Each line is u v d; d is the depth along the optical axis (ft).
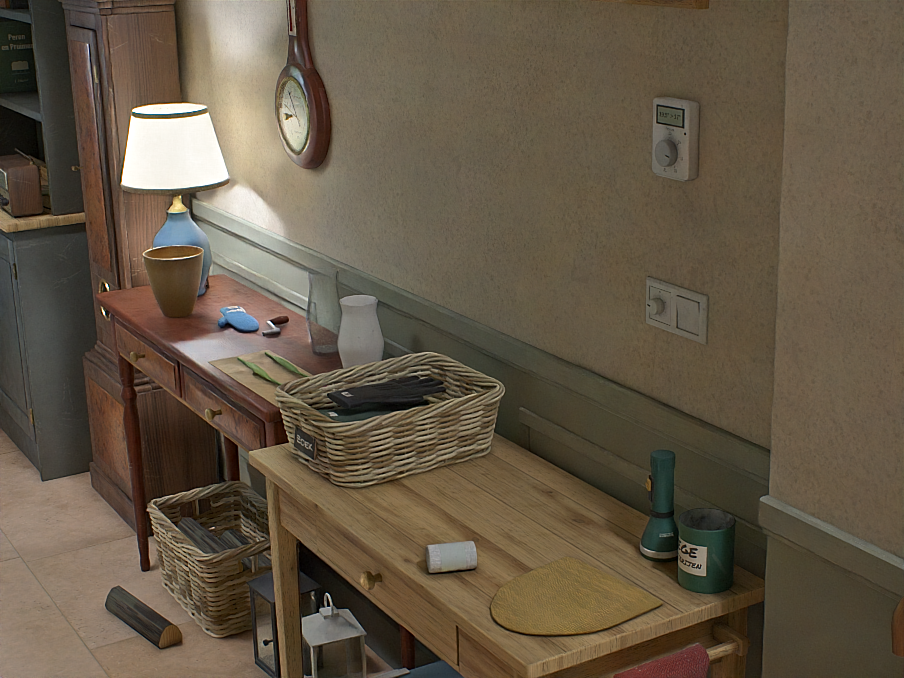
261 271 12.698
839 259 6.121
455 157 9.494
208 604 12.070
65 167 14.838
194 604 12.333
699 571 7.230
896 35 5.651
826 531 6.403
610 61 7.894
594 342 8.485
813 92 6.085
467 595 7.306
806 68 6.096
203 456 14.225
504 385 9.455
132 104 13.226
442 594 7.323
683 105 7.319
